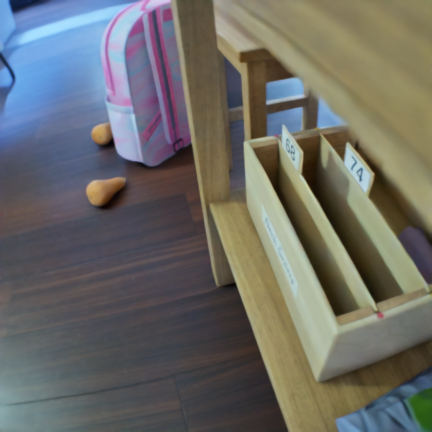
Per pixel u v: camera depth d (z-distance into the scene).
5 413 0.614
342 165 0.473
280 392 0.402
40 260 0.883
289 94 1.328
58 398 0.640
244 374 0.658
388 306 0.329
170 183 1.036
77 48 1.946
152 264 0.850
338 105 0.120
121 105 0.960
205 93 0.483
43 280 0.839
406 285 0.374
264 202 0.478
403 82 0.080
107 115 1.336
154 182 1.045
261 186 0.474
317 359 0.384
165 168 1.083
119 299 0.791
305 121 1.013
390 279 0.408
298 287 0.405
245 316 0.741
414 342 0.402
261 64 0.581
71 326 0.751
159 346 0.710
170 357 0.693
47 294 0.811
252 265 0.528
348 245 0.509
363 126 0.109
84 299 0.796
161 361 0.688
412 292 0.335
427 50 0.068
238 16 0.199
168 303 0.776
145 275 0.830
